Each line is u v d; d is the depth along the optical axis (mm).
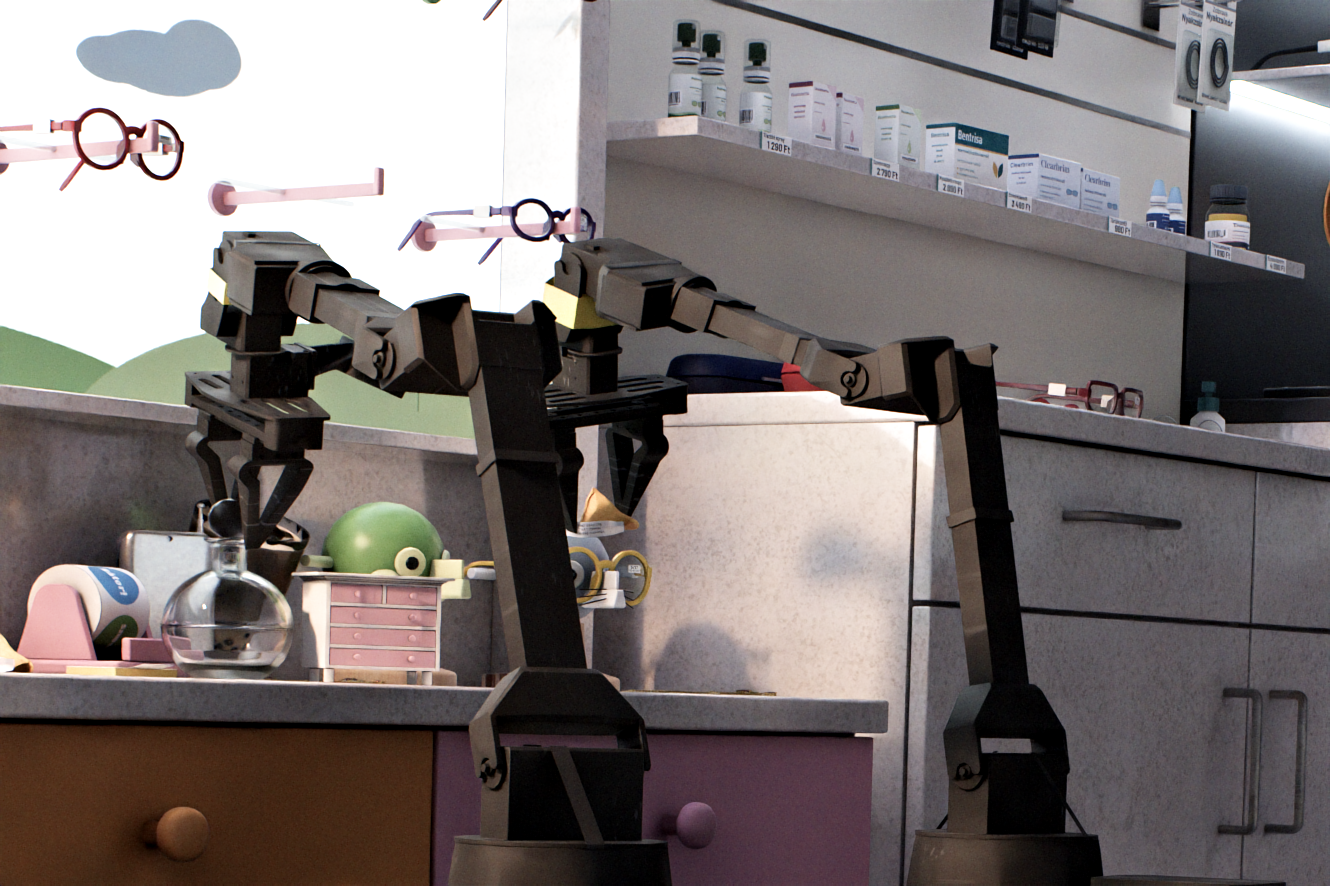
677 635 3228
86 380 2793
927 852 2502
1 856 2262
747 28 3501
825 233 3625
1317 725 3678
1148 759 3406
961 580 2529
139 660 2624
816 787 2971
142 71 2822
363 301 2397
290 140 2959
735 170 3411
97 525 2812
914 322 3762
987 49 3844
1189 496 3441
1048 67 3944
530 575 2206
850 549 3130
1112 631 3340
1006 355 3908
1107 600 3329
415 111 3079
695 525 3215
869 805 3035
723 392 3277
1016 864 2474
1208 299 4255
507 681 2181
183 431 2850
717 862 2867
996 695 2507
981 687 2512
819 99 3427
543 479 2231
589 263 2718
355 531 2835
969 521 2523
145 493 2851
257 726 2462
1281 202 4386
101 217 2797
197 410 2781
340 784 2509
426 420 3112
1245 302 4328
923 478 3091
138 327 2834
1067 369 4010
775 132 3547
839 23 3624
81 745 2312
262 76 2929
